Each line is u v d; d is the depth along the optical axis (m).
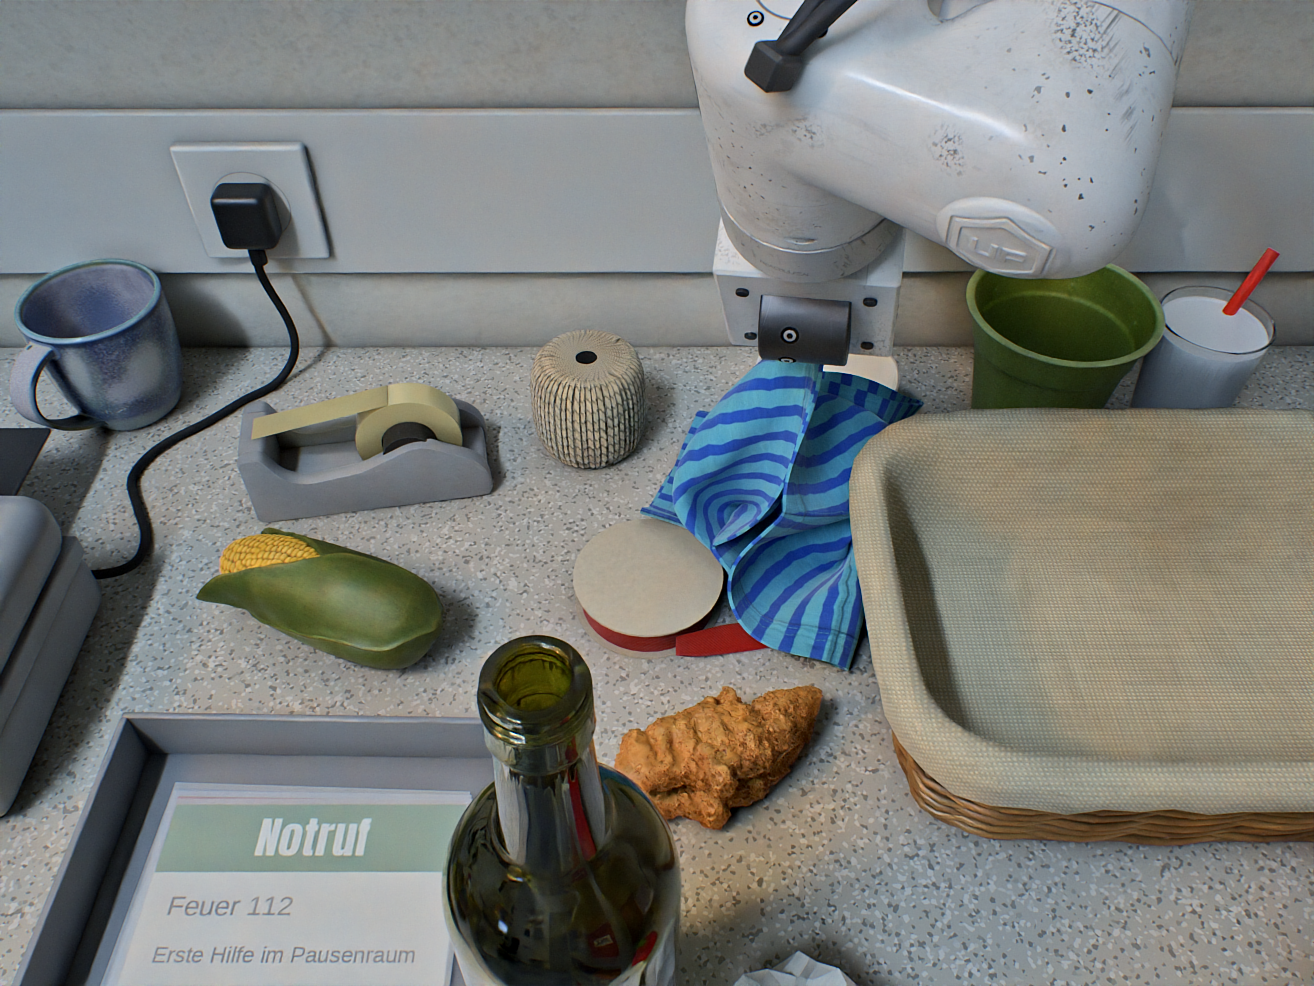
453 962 0.513
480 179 0.721
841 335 0.482
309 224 0.736
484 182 0.723
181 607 0.661
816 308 0.481
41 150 0.707
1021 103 0.305
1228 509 0.655
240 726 0.567
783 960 0.517
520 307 0.809
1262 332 0.694
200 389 0.797
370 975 0.506
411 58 0.673
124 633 0.648
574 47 0.668
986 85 0.310
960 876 0.545
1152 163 0.318
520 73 0.680
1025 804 0.488
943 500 0.649
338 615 0.593
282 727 0.567
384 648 0.591
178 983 0.504
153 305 0.717
